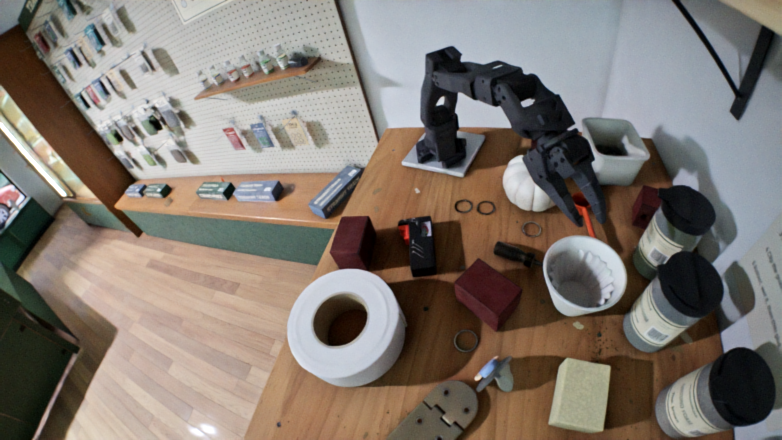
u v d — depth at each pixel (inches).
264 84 46.36
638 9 21.10
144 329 65.63
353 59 40.14
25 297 61.83
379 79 42.58
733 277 11.24
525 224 19.26
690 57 14.51
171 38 41.58
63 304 81.33
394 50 38.38
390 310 15.27
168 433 47.12
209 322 63.16
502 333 15.29
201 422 48.11
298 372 16.19
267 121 52.93
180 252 81.58
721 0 3.11
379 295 15.93
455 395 13.57
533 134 11.99
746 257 10.22
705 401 7.70
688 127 16.03
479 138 25.41
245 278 69.35
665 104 19.07
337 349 14.47
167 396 52.57
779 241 8.00
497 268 17.80
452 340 15.69
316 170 60.30
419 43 36.72
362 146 52.28
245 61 43.34
